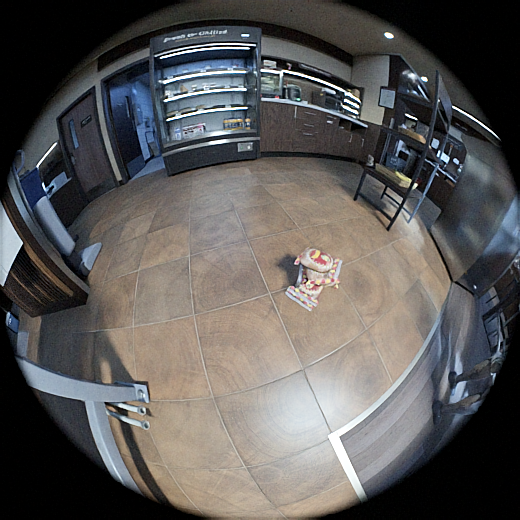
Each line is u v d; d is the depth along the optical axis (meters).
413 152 1.891
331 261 0.488
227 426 0.268
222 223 0.888
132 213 1.038
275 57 0.857
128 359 0.361
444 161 1.218
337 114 1.496
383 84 0.789
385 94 0.917
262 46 0.733
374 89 1.022
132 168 1.854
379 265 0.693
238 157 1.690
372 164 1.920
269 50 0.813
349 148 2.064
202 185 1.280
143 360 0.378
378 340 0.440
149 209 1.051
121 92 0.713
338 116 1.543
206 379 0.377
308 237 0.818
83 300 0.445
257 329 0.506
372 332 0.467
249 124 1.479
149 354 0.400
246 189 1.190
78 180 1.109
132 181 1.754
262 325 0.516
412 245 0.820
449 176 1.162
